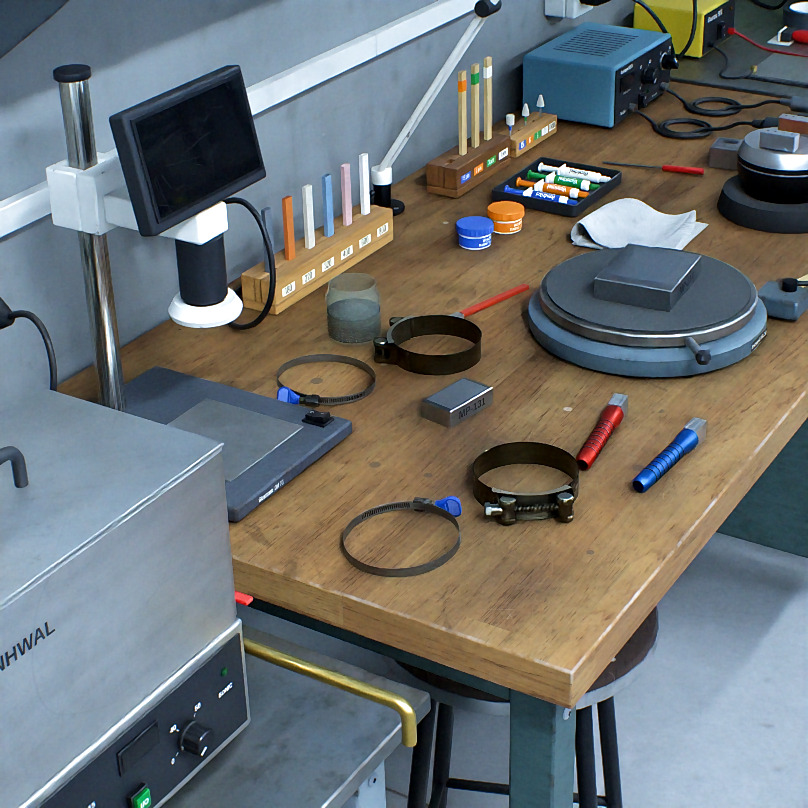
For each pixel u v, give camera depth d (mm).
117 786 1198
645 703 2617
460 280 2018
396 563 1475
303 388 1777
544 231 2149
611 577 1446
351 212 2073
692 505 1547
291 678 1412
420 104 2110
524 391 1758
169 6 1835
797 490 2232
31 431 1242
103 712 1165
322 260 2000
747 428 1674
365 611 1428
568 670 1332
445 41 2380
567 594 1425
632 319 1789
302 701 1384
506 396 1749
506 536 1509
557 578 1447
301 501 1572
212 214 1516
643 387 1758
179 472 1183
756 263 2040
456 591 1434
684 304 1819
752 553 2985
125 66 1795
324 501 1571
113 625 1151
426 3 2309
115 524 1129
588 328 1783
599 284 1829
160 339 1894
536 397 1745
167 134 1452
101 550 1119
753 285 1865
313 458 1622
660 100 2617
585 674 1355
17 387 1767
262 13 1986
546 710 1404
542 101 2462
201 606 1242
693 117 2539
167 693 1230
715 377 1774
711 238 2114
